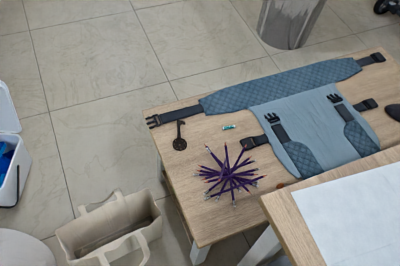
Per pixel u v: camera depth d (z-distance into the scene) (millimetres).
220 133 1123
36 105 1673
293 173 1054
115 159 1546
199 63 1906
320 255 643
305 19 1829
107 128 1632
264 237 836
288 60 1970
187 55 1932
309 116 1181
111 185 1477
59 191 1445
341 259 642
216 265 1331
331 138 1138
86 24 2009
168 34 2014
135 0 2160
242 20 2131
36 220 1373
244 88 1226
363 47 2078
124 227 1384
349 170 748
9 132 1367
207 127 1132
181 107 1169
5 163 1371
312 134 1140
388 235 674
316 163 1075
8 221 1362
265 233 822
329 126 1163
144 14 2094
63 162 1519
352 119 1181
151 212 1401
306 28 1897
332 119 1179
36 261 1087
